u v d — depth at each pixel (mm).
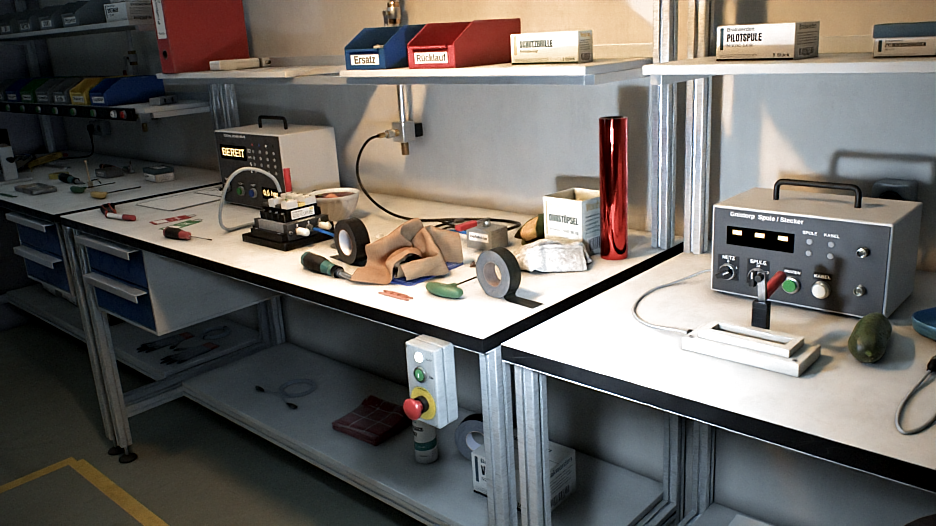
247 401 2645
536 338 1279
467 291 1531
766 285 1173
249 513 2389
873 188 1484
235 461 2693
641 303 1411
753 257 1367
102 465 2717
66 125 4174
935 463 865
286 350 3065
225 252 1925
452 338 1343
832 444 927
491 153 2179
